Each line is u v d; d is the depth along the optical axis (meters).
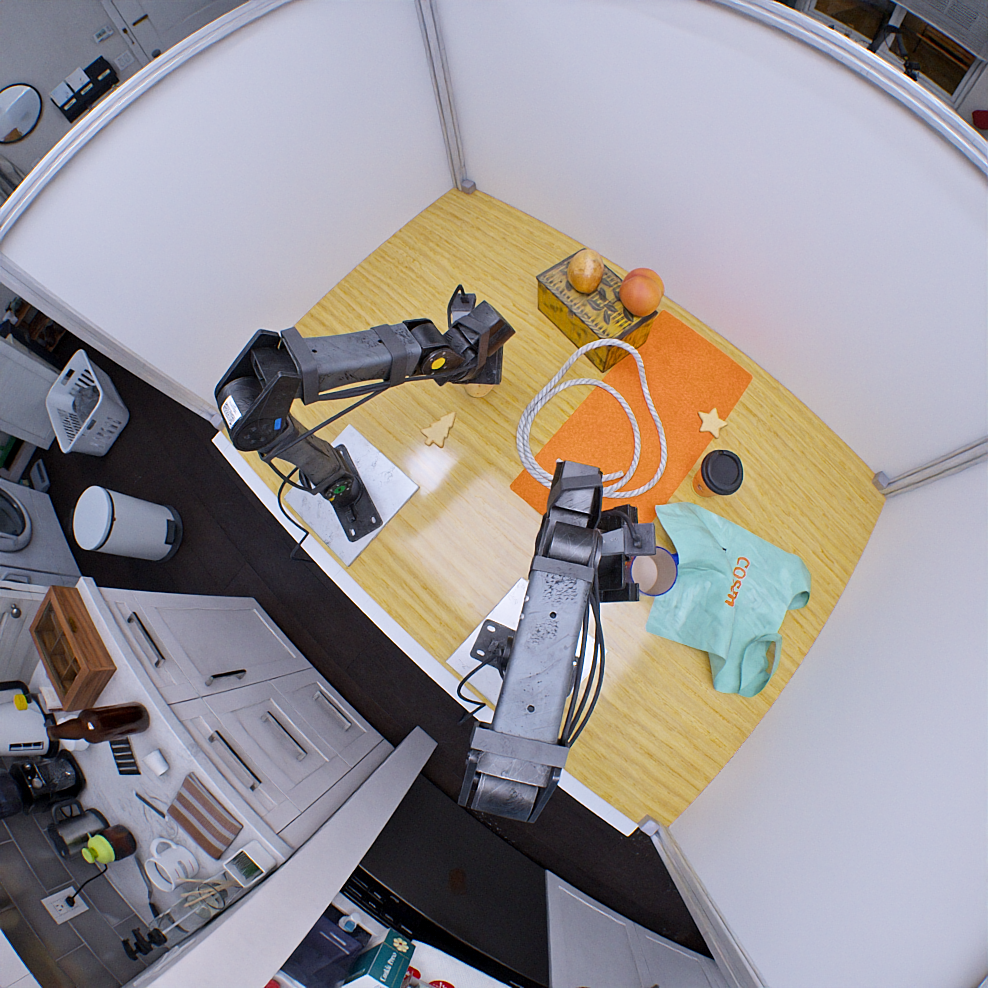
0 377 1.478
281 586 1.670
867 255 0.452
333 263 0.943
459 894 0.852
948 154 0.220
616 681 0.741
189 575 1.723
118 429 1.920
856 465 0.773
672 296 0.890
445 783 1.439
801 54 0.274
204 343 0.806
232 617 1.319
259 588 1.677
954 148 0.206
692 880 0.451
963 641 0.334
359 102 0.654
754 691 0.681
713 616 0.698
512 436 0.864
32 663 0.876
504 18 0.500
